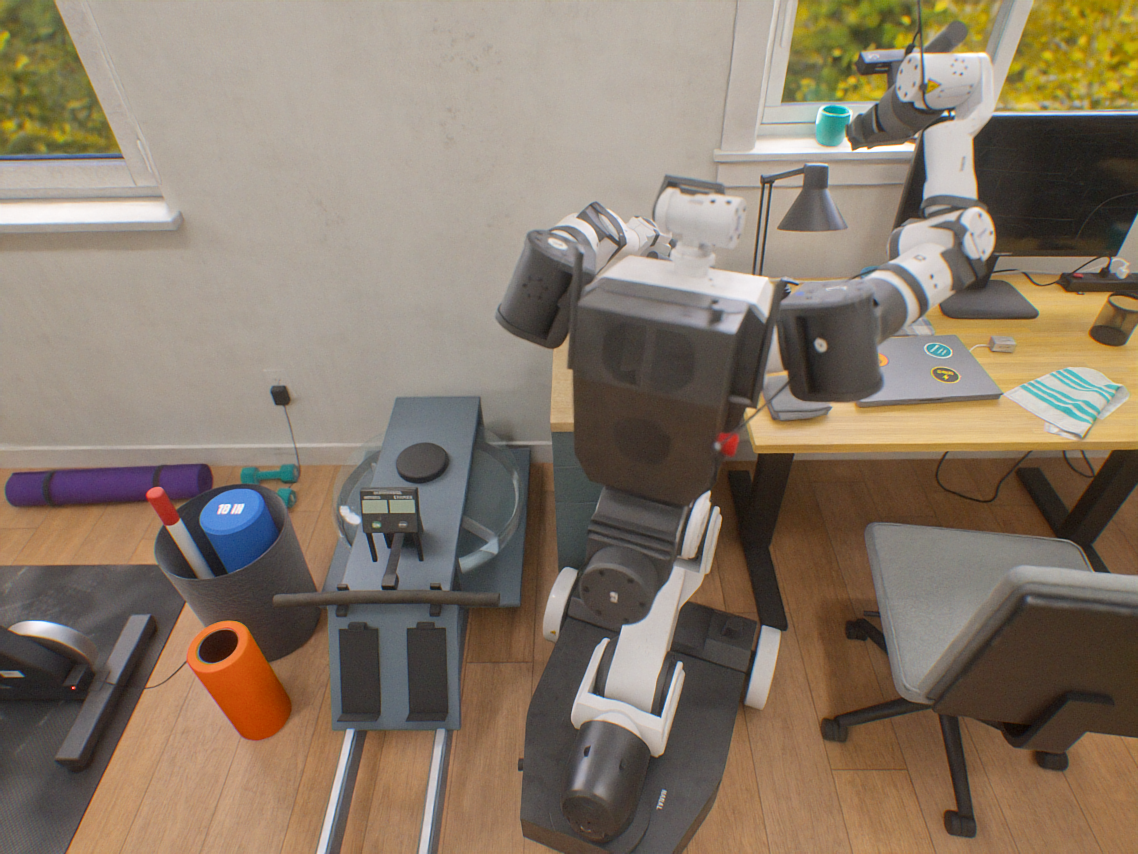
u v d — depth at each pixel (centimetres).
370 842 158.7
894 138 126.6
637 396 91.4
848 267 196.8
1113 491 196.7
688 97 167.0
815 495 233.1
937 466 224.9
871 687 183.5
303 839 159.4
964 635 114.8
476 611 202.7
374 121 171.1
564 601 182.3
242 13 155.7
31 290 203.0
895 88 115.9
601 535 107.7
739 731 175.6
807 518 225.9
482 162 177.6
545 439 241.2
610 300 90.2
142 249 194.2
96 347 216.3
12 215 186.2
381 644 162.8
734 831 158.9
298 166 178.5
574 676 169.0
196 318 209.1
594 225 124.5
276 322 209.9
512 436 240.3
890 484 236.1
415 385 225.7
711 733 158.2
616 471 102.2
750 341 94.5
